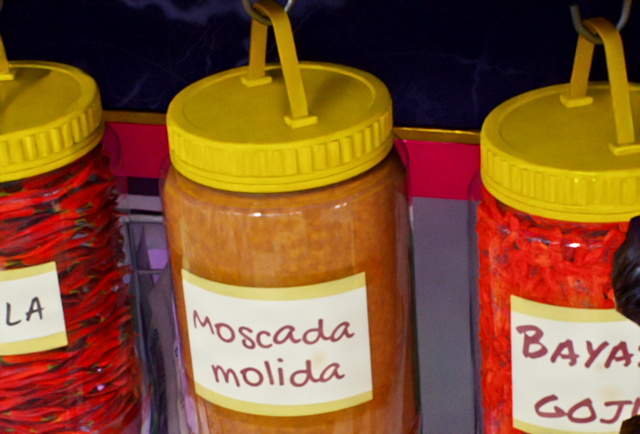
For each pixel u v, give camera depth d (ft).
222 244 3.140
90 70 5.282
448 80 4.927
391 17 4.892
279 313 3.164
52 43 5.280
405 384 3.378
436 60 4.910
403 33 4.903
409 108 5.005
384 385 3.317
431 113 4.991
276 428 3.291
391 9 4.881
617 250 1.796
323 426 3.289
